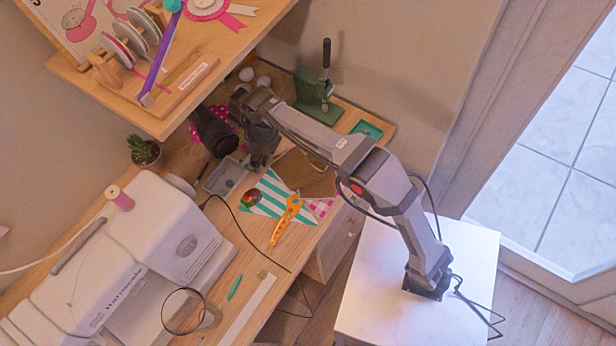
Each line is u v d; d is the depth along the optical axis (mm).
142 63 734
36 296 647
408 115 1065
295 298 1625
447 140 1174
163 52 658
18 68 741
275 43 1165
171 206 707
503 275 1615
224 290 923
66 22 702
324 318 1582
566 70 811
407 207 677
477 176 1264
